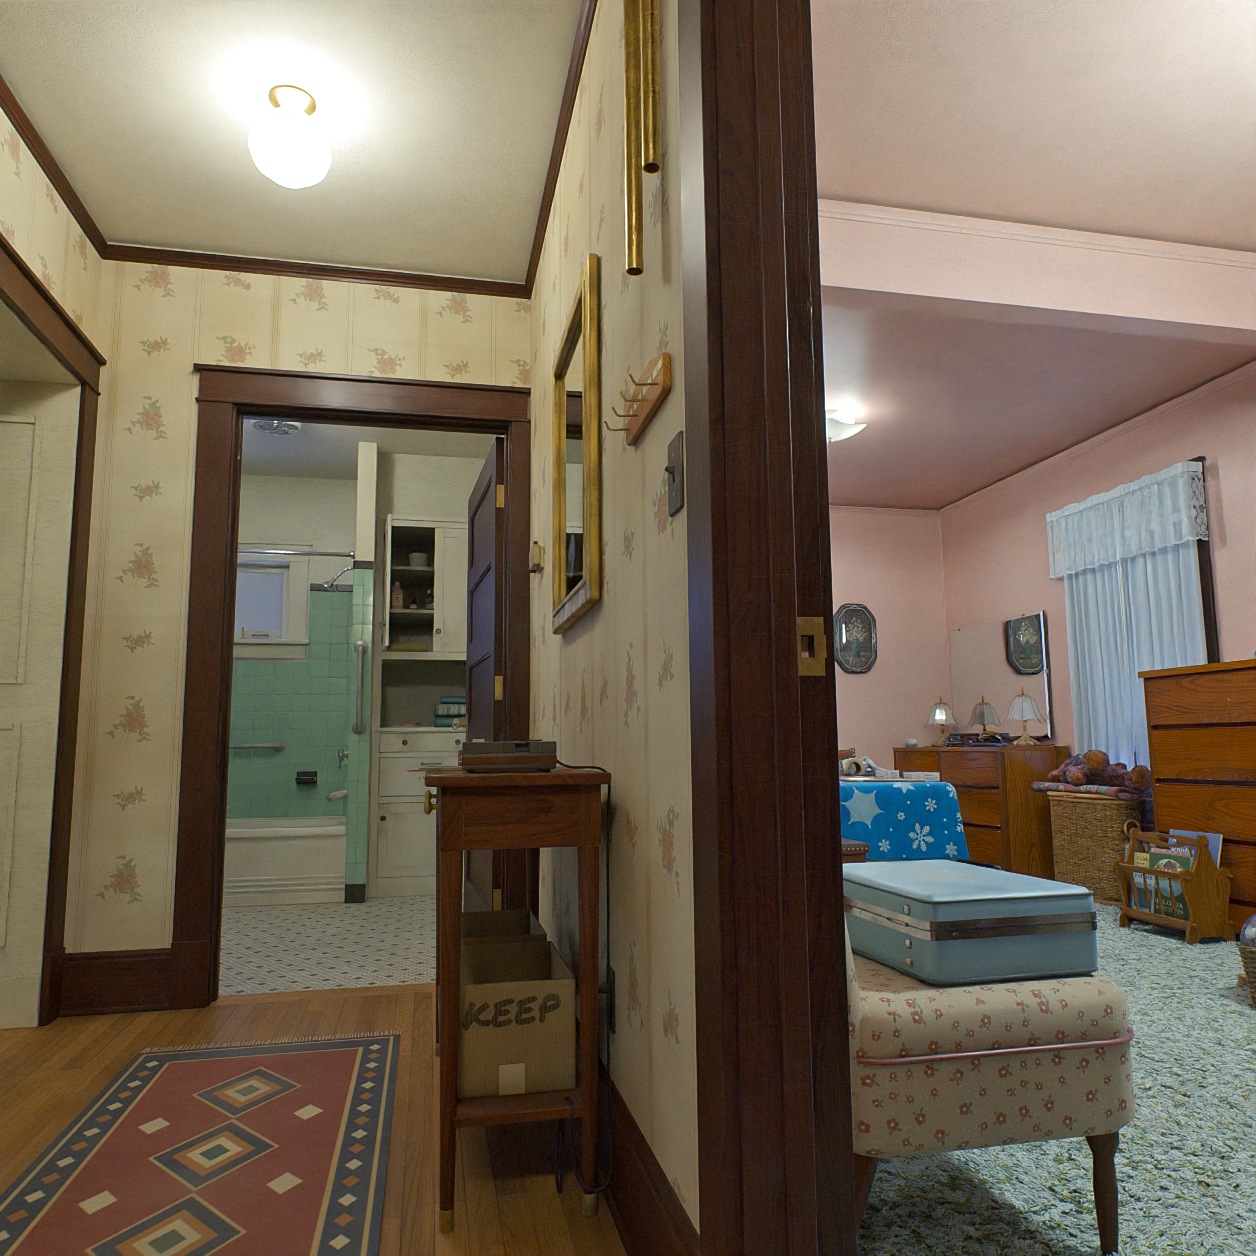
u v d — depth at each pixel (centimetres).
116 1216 163.8
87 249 309.9
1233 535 443.2
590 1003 167.2
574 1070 173.6
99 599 309.5
